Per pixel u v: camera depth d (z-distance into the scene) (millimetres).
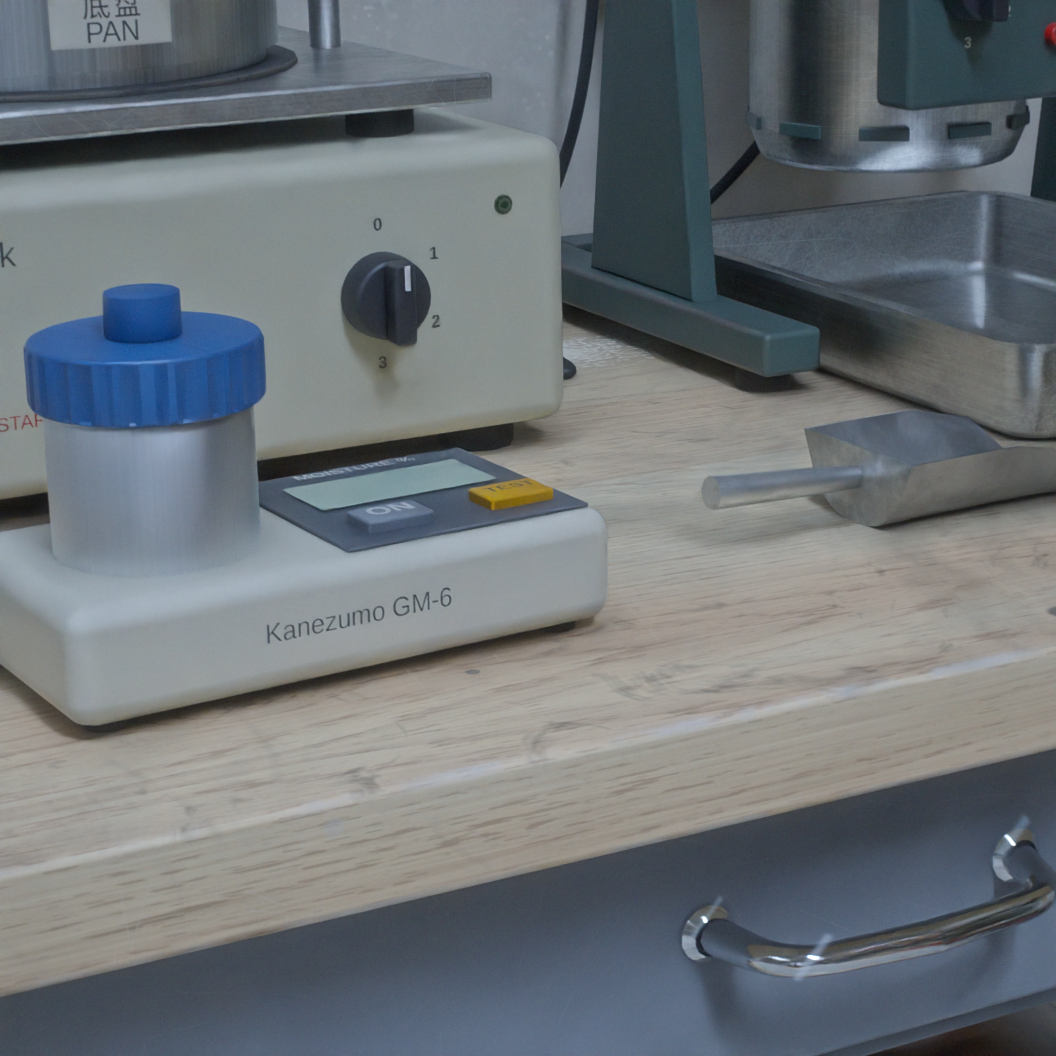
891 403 1146
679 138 1201
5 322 958
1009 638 849
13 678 830
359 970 816
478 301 1047
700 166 1206
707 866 870
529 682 818
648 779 780
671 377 1200
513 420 1071
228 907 724
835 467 965
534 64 1428
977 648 840
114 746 772
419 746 768
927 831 911
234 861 722
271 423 1018
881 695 814
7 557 814
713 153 1495
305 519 841
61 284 964
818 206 1537
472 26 1405
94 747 772
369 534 824
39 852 700
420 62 1089
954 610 876
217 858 719
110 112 982
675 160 1207
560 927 848
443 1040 838
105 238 968
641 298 1239
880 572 917
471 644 853
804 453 1070
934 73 1197
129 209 969
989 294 1348
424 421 1049
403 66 1077
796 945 854
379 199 1015
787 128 1254
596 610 858
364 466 899
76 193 960
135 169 984
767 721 796
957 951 932
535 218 1049
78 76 1005
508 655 842
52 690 779
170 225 978
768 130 1270
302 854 731
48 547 822
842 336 1176
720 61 1482
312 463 1070
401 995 826
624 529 973
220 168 989
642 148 1233
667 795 785
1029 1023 1287
